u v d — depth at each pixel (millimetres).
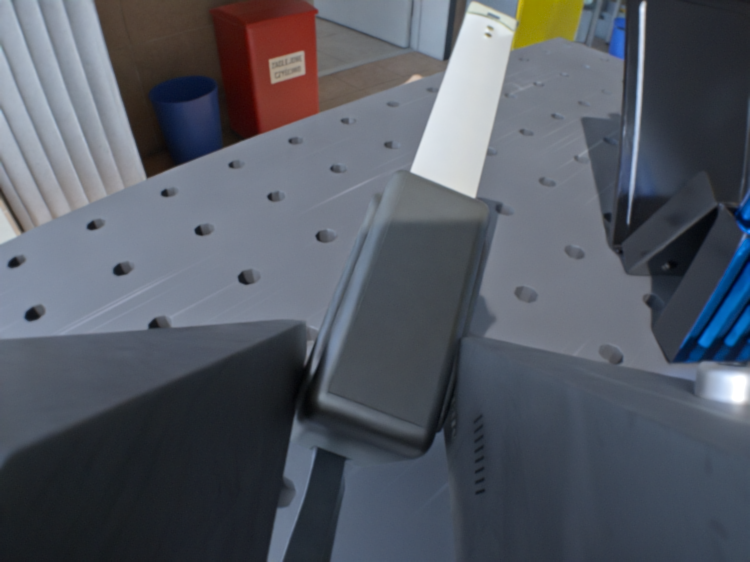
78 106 912
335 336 82
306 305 229
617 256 259
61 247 258
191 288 236
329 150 336
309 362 83
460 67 123
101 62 892
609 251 262
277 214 281
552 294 237
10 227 883
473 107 116
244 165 320
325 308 228
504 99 409
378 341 82
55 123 874
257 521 60
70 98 891
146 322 220
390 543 152
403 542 152
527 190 304
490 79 123
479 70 123
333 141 345
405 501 163
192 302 230
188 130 1646
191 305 228
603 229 276
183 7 1610
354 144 342
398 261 89
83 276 241
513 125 372
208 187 301
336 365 79
